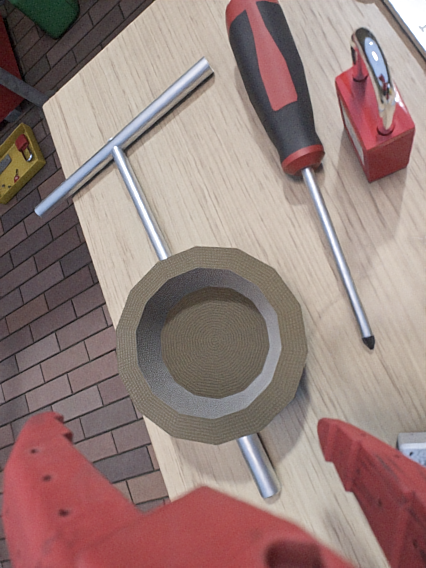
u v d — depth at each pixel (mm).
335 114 195
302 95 182
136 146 254
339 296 190
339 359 188
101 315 1062
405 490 67
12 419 1208
